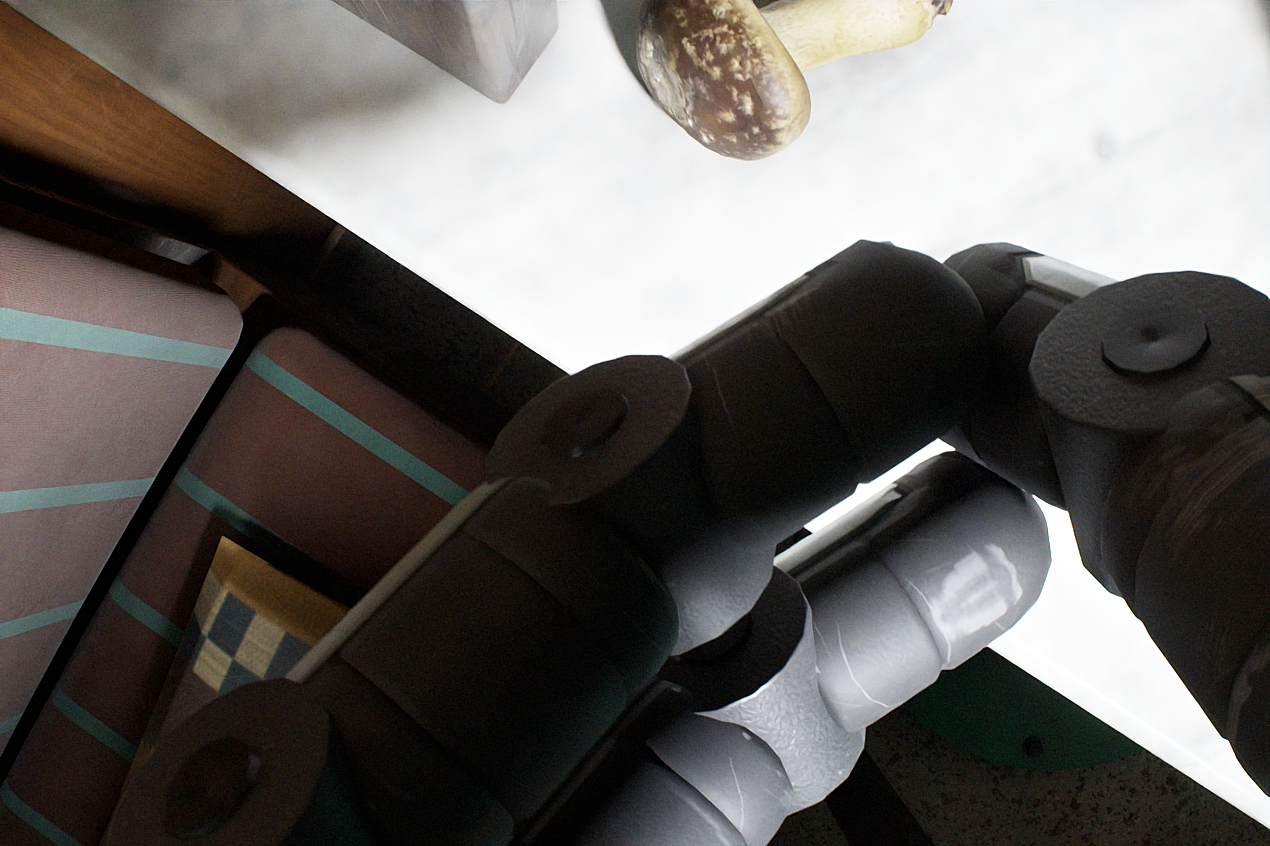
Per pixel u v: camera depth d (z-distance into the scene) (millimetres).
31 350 378
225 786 57
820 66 199
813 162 199
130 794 61
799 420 70
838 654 82
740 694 79
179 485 611
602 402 74
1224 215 203
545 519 67
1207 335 67
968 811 1103
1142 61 202
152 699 609
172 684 554
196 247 644
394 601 66
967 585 82
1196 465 60
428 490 615
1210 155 203
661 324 198
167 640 609
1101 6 201
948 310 72
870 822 554
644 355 77
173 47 193
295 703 61
